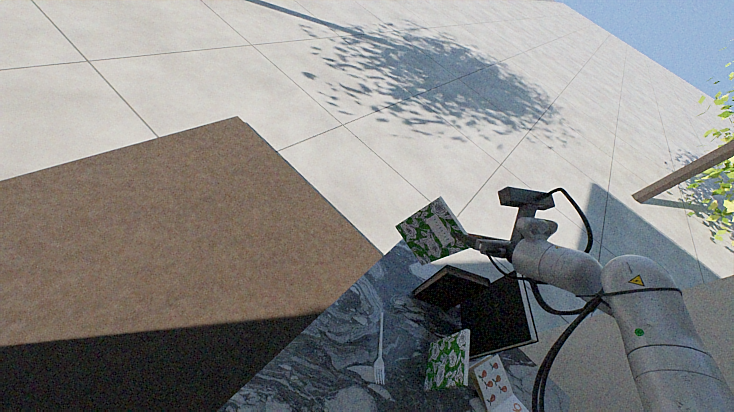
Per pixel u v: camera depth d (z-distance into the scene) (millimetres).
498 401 912
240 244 1706
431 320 1009
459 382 719
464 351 758
